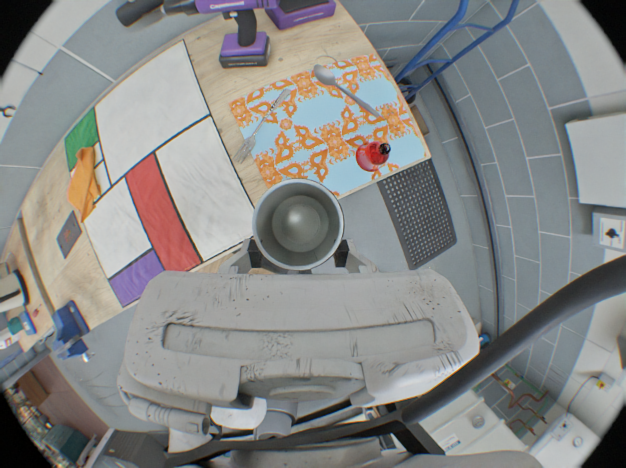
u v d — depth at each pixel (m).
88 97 0.289
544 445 0.362
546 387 0.802
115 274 0.405
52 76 0.141
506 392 1.108
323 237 0.242
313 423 1.455
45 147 0.270
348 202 1.358
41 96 0.149
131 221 0.395
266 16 0.353
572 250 0.601
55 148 0.314
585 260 0.519
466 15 0.522
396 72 1.148
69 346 0.305
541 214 0.770
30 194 0.308
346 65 0.396
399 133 0.434
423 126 1.159
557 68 0.324
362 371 0.078
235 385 0.069
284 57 0.382
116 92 0.331
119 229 0.392
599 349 0.376
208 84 0.372
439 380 0.074
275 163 0.416
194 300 0.101
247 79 0.382
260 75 0.384
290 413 1.361
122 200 0.384
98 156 0.353
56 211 0.347
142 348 0.072
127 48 0.257
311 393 0.076
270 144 0.409
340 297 0.111
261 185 0.423
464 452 0.642
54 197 0.339
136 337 0.075
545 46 0.309
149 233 0.405
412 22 0.593
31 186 0.305
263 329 0.093
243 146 0.406
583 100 0.288
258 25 0.357
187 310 0.095
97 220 0.379
